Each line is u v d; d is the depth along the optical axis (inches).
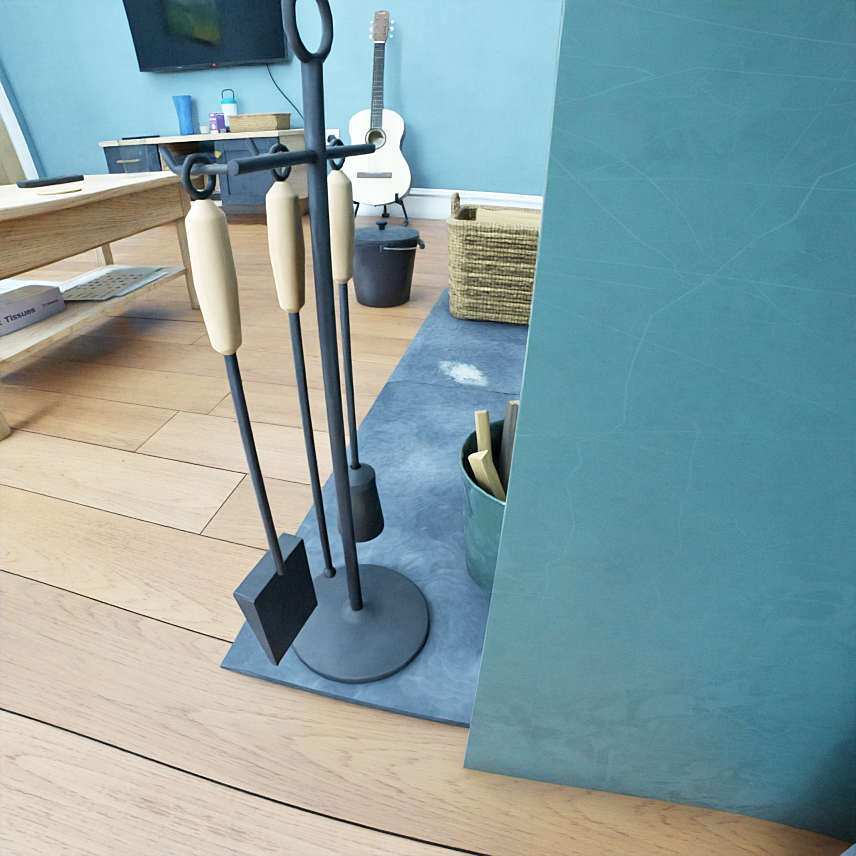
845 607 9.79
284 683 20.35
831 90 5.36
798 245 6.37
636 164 6.32
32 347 37.44
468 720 19.11
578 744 15.14
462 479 22.83
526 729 15.11
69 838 15.18
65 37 100.93
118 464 33.07
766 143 5.80
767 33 5.20
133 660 20.85
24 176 115.22
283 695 20.15
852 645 10.38
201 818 15.83
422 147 101.66
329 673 20.30
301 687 20.19
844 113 5.45
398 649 21.35
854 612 9.82
